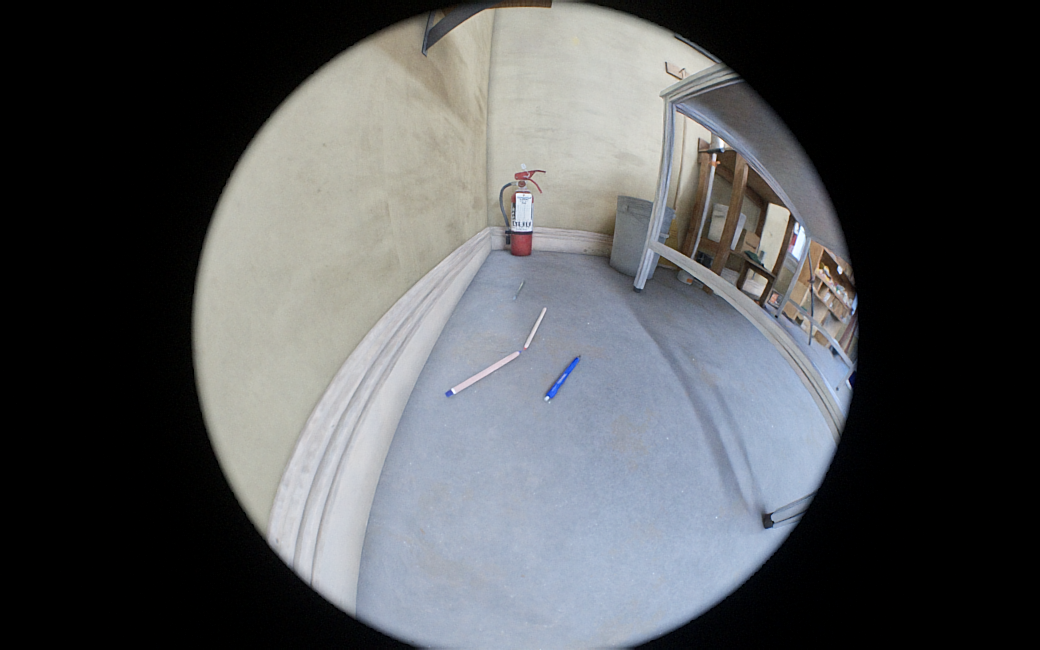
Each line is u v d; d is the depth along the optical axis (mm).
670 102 206
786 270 903
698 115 202
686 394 304
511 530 153
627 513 159
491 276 722
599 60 293
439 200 392
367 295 218
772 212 551
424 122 219
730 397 278
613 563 106
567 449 243
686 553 83
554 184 835
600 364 378
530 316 509
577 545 134
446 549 122
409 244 309
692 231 827
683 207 806
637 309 567
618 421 275
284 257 80
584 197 869
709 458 190
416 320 328
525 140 682
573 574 102
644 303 605
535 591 86
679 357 392
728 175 539
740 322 562
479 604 66
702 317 561
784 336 128
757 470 129
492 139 675
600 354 401
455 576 94
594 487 196
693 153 560
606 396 316
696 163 596
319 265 127
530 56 319
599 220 945
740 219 525
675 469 194
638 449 233
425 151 267
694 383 324
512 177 816
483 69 327
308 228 99
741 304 231
